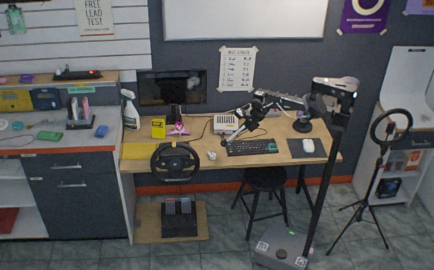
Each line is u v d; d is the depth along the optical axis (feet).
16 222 8.710
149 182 9.807
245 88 8.415
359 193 10.030
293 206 9.844
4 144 6.894
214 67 8.060
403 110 6.860
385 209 9.776
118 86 7.754
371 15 7.643
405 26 7.867
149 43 7.605
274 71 8.248
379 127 8.867
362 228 9.288
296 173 10.113
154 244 8.840
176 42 7.647
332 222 9.437
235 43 7.781
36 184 7.431
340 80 5.588
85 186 7.577
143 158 7.475
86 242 8.808
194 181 9.930
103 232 8.443
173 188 9.999
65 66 7.704
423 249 8.778
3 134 7.125
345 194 10.191
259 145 7.764
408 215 9.614
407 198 9.689
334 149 6.292
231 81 8.280
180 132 8.068
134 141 7.890
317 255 8.671
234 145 7.728
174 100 7.923
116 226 8.359
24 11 6.985
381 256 8.638
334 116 5.902
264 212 9.675
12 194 8.055
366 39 7.978
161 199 9.947
